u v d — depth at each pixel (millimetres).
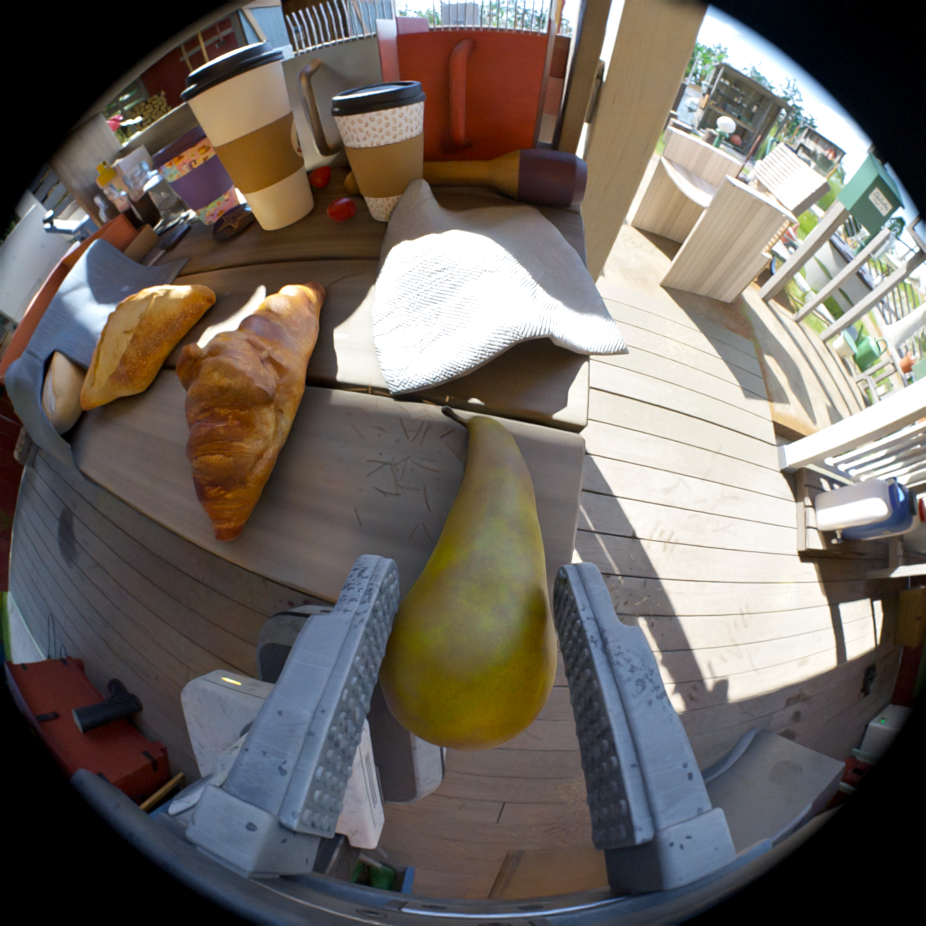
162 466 142
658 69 122
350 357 163
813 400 1056
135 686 610
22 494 787
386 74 148
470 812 585
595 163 278
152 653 676
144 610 726
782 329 1196
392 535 136
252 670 713
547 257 182
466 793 614
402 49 117
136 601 732
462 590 83
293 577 129
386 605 78
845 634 671
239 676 376
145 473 141
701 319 1141
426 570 97
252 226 213
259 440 117
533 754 662
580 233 203
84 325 139
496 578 85
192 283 192
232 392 103
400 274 157
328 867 159
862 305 786
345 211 187
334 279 182
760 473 927
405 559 133
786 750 400
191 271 200
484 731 62
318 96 155
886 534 525
